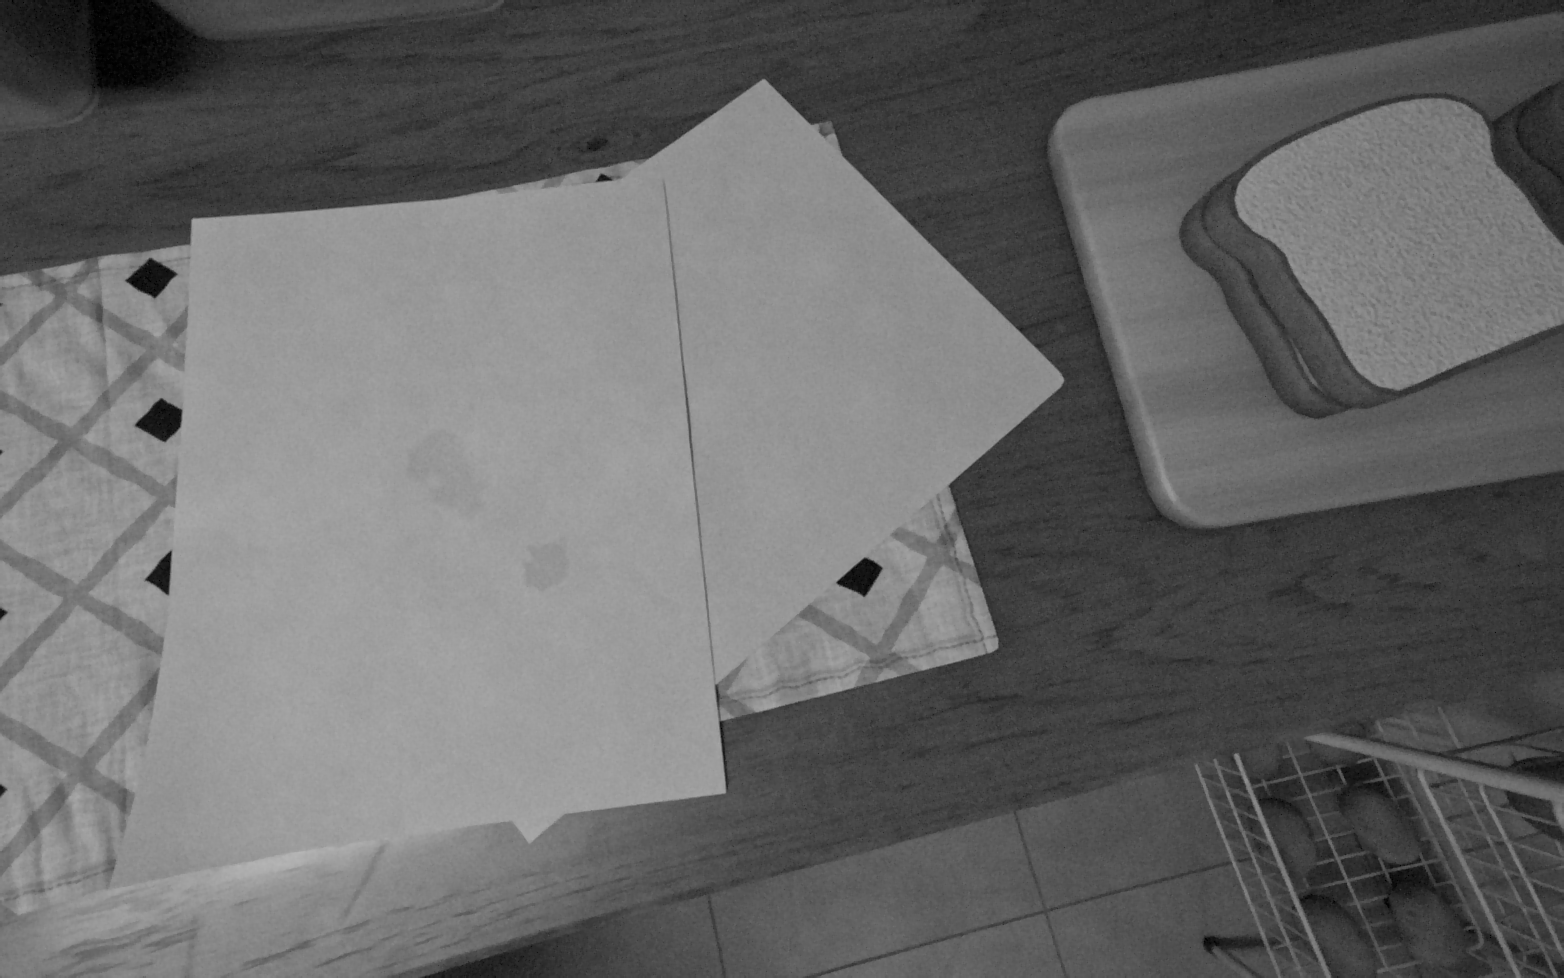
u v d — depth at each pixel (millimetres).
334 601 248
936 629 248
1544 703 705
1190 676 246
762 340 271
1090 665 247
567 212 283
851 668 245
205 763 235
